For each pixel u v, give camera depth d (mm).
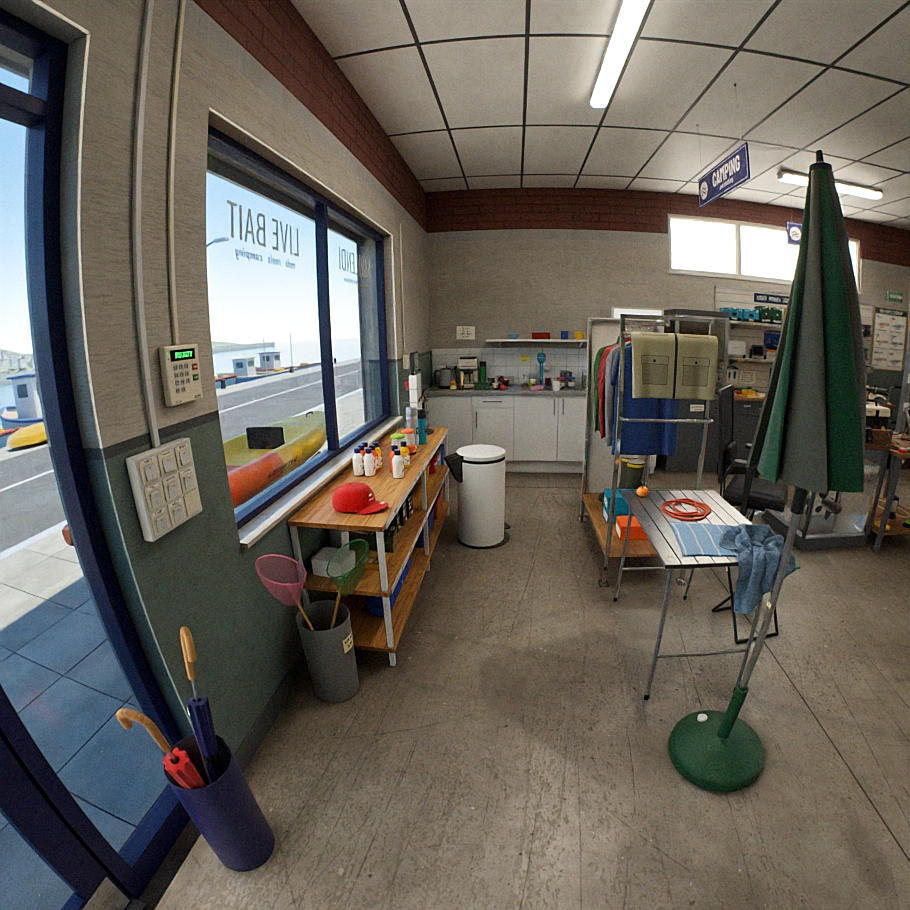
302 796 1257
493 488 3051
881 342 4154
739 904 762
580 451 4619
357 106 2387
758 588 1413
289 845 1063
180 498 1127
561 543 3173
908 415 2443
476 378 4927
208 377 1304
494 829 1145
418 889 946
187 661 984
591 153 3395
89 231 781
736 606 1494
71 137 699
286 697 1724
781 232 4160
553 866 996
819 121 2086
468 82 2295
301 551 1975
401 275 3678
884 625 1743
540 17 1614
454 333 5048
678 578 2572
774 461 968
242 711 1396
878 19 1083
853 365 820
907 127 1798
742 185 3629
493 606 2453
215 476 1353
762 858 871
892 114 1726
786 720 1367
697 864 913
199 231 1181
